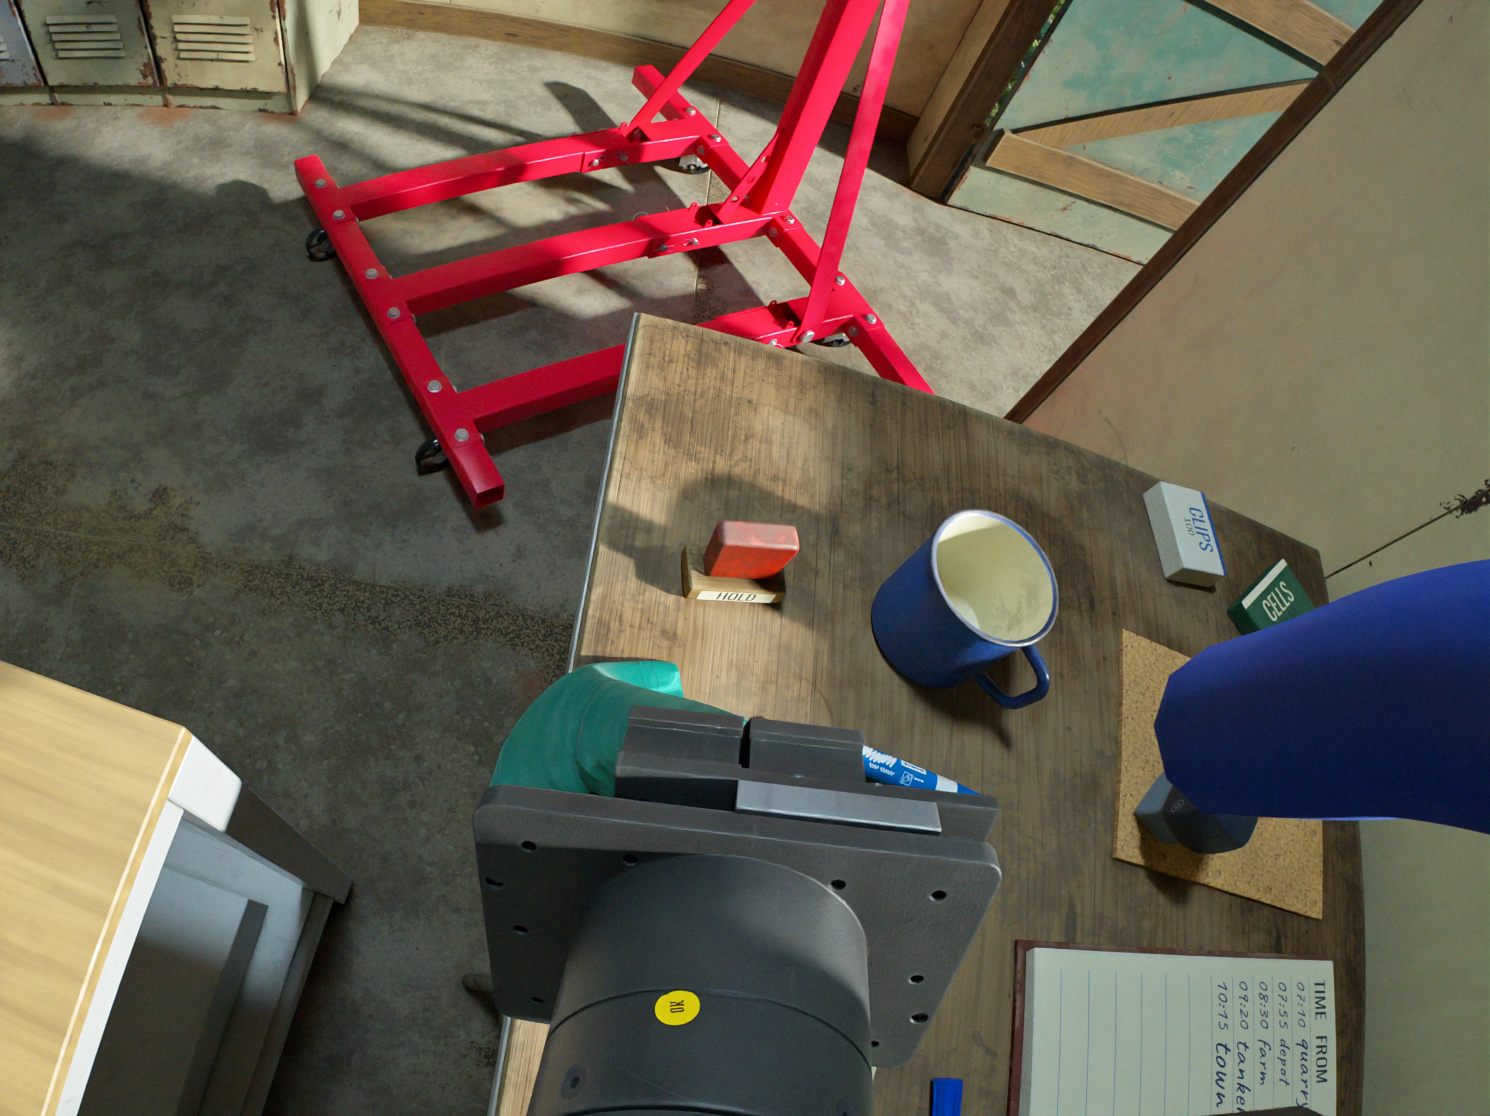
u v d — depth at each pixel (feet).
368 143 5.012
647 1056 0.407
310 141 4.960
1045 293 5.563
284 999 3.136
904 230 5.488
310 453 4.277
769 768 0.569
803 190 5.443
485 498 4.018
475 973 3.700
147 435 4.181
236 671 3.910
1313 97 1.866
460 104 5.245
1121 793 1.582
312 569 4.102
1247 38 3.693
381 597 4.112
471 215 4.911
